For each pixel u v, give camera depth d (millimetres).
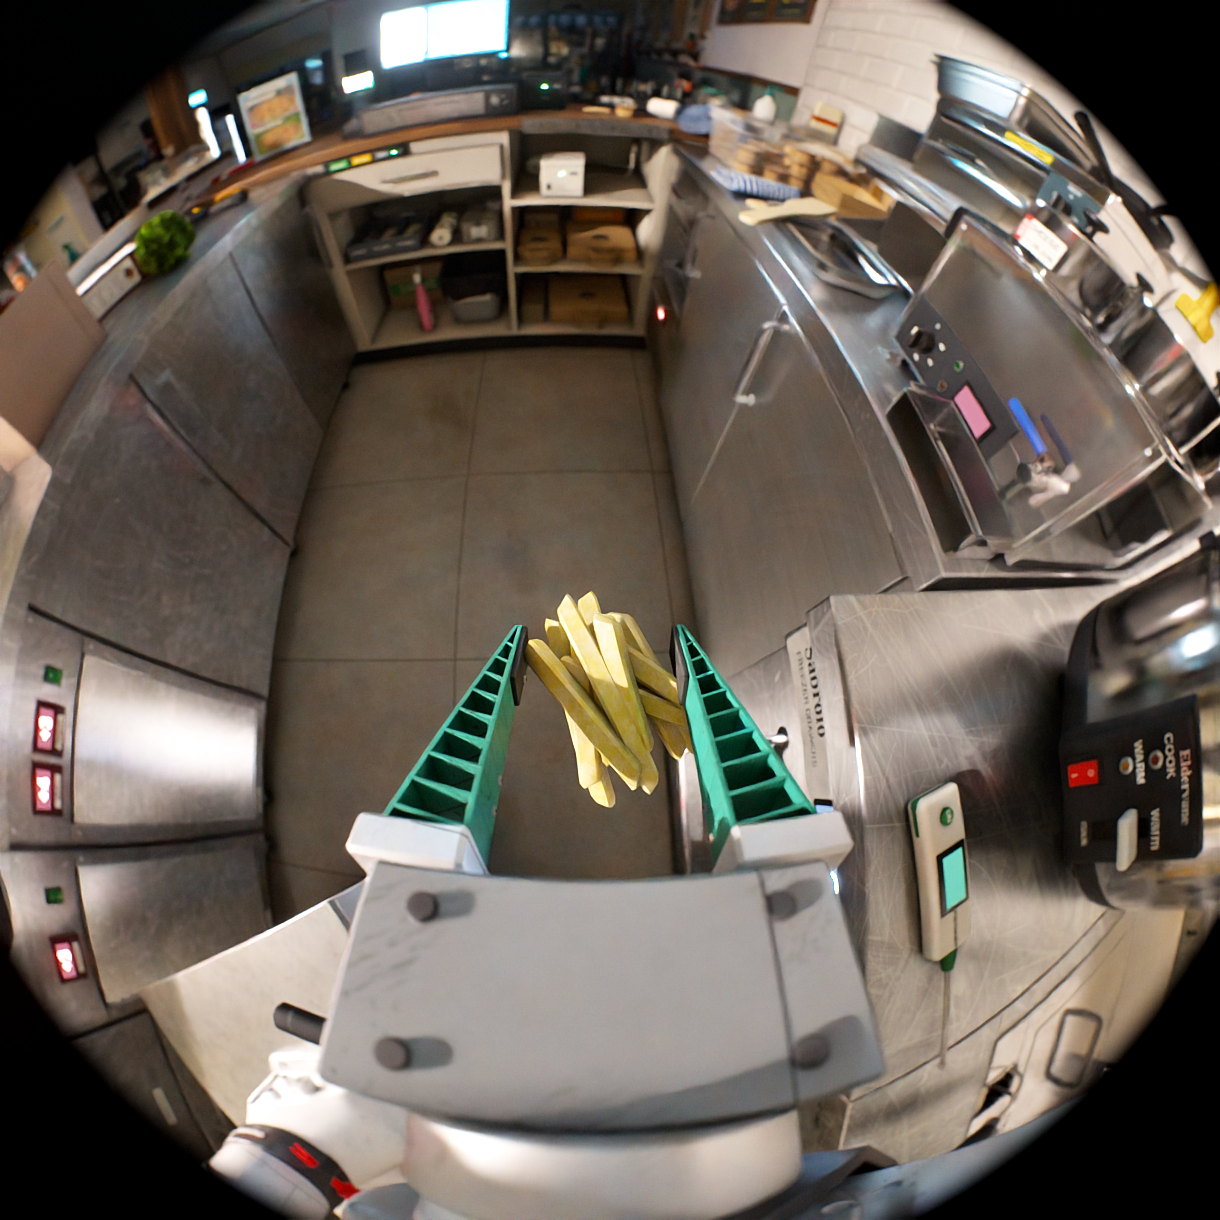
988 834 221
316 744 1012
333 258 1001
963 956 185
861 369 382
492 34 470
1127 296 144
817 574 530
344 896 333
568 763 1067
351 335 1279
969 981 175
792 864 70
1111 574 341
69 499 317
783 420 581
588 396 1504
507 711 144
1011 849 216
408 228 1088
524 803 1022
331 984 267
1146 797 120
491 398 1471
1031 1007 151
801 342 496
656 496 1367
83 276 372
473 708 140
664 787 1063
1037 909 193
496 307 1413
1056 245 150
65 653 318
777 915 60
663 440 1454
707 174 625
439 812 111
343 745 1022
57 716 283
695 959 56
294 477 1048
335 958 279
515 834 991
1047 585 346
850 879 229
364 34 1719
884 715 251
